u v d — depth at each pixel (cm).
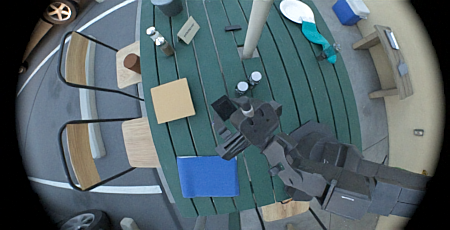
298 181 15.1
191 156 39.3
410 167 76.0
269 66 40.6
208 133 39.7
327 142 30.6
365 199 7.8
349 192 9.3
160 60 40.6
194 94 40.2
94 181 41.5
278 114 24.4
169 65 40.6
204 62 40.6
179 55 40.7
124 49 70.1
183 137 39.7
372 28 98.8
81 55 45.0
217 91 40.2
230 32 41.1
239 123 13.0
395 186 7.3
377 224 104.3
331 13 119.3
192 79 40.4
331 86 40.4
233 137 22.6
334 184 10.1
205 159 38.9
